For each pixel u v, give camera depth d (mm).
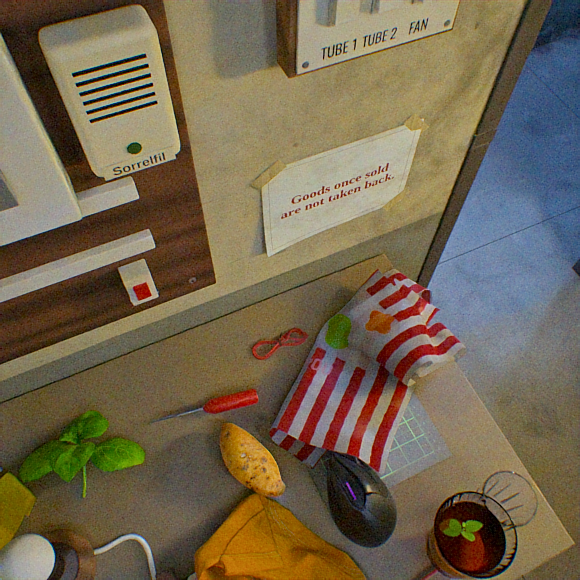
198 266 683
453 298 1856
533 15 604
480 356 1755
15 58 388
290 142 606
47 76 408
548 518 713
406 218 854
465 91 666
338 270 895
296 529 699
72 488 719
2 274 550
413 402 781
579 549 1486
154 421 752
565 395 1697
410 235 906
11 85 349
